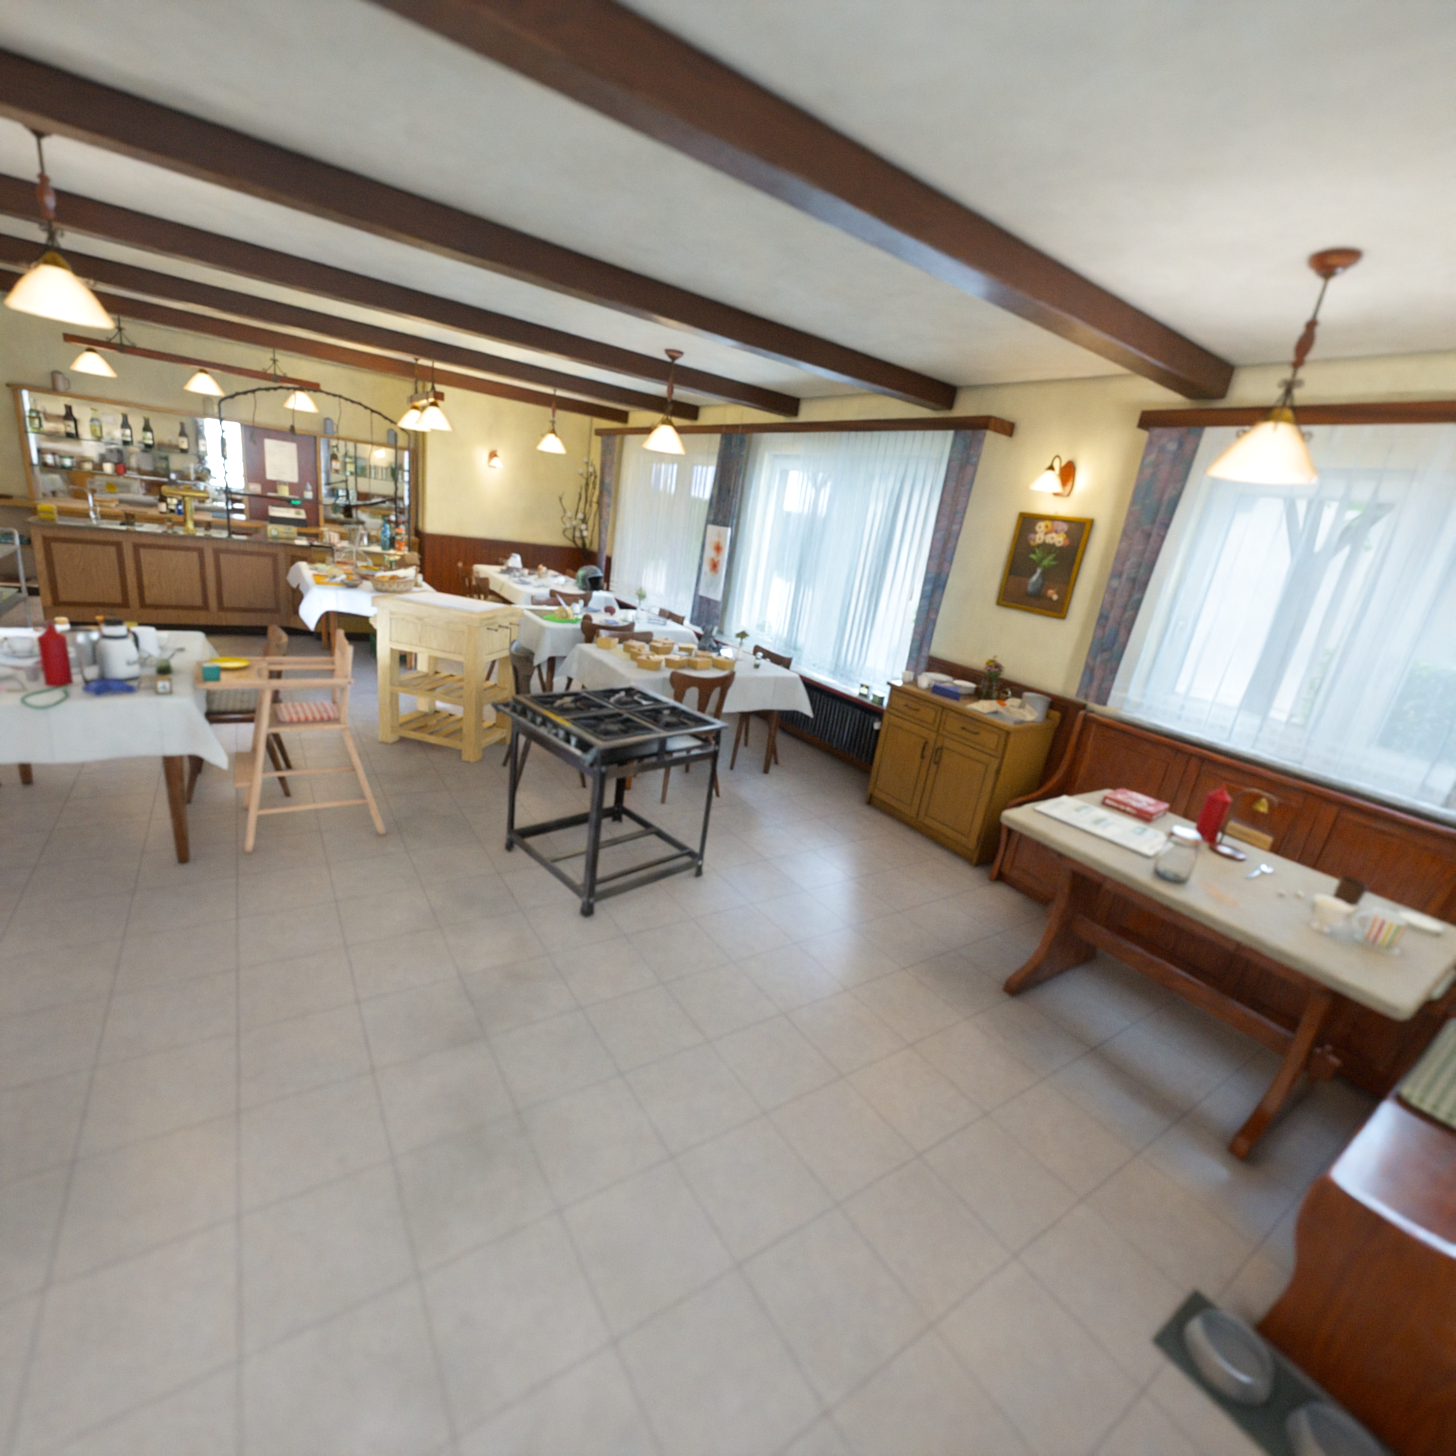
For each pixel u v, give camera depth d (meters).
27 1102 1.819
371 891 2.924
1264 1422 1.513
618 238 2.741
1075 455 3.831
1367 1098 2.565
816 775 5.051
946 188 1.986
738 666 4.686
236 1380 1.341
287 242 3.445
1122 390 3.610
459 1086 2.055
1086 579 3.821
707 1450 1.340
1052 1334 1.629
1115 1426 1.471
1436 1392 1.433
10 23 1.846
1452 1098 1.884
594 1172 1.855
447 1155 1.843
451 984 2.460
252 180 2.345
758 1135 2.039
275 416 7.683
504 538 8.840
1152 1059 2.604
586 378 6.207
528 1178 1.813
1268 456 2.114
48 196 2.467
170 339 7.023
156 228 3.351
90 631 2.839
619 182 2.252
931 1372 1.519
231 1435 1.266
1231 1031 2.836
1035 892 3.672
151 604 6.046
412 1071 2.083
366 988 2.383
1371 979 1.899
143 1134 1.781
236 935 2.546
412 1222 1.667
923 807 4.221
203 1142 1.783
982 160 1.816
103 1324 1.395
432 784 4.000
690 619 6.882
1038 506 4.026
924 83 1.545
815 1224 1.804
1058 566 3.932
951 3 1.306
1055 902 2.890
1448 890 2.670
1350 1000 2.602
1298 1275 1.618
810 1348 1.530
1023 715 3.841
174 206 3.148
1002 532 4.226
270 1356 1.383
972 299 2.839
